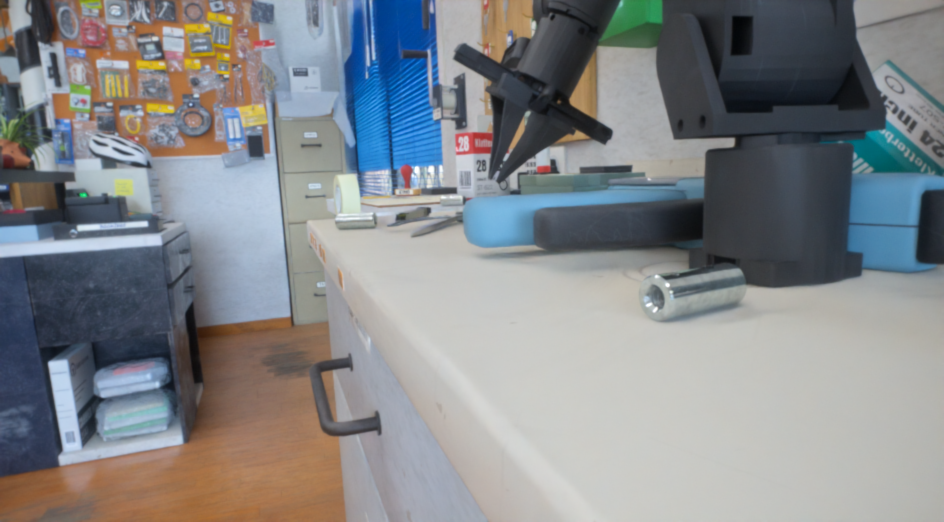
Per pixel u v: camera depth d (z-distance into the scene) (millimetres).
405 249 406
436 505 251
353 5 3377
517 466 111
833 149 230
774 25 240
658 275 193
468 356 167
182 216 3375
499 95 505
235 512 1644
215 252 3468
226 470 1886
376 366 378
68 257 1870
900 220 253
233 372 2850
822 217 234
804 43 242
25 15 2952
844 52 246
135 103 3196
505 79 490
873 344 163
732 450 106
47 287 1862
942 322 181
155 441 2047
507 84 492
